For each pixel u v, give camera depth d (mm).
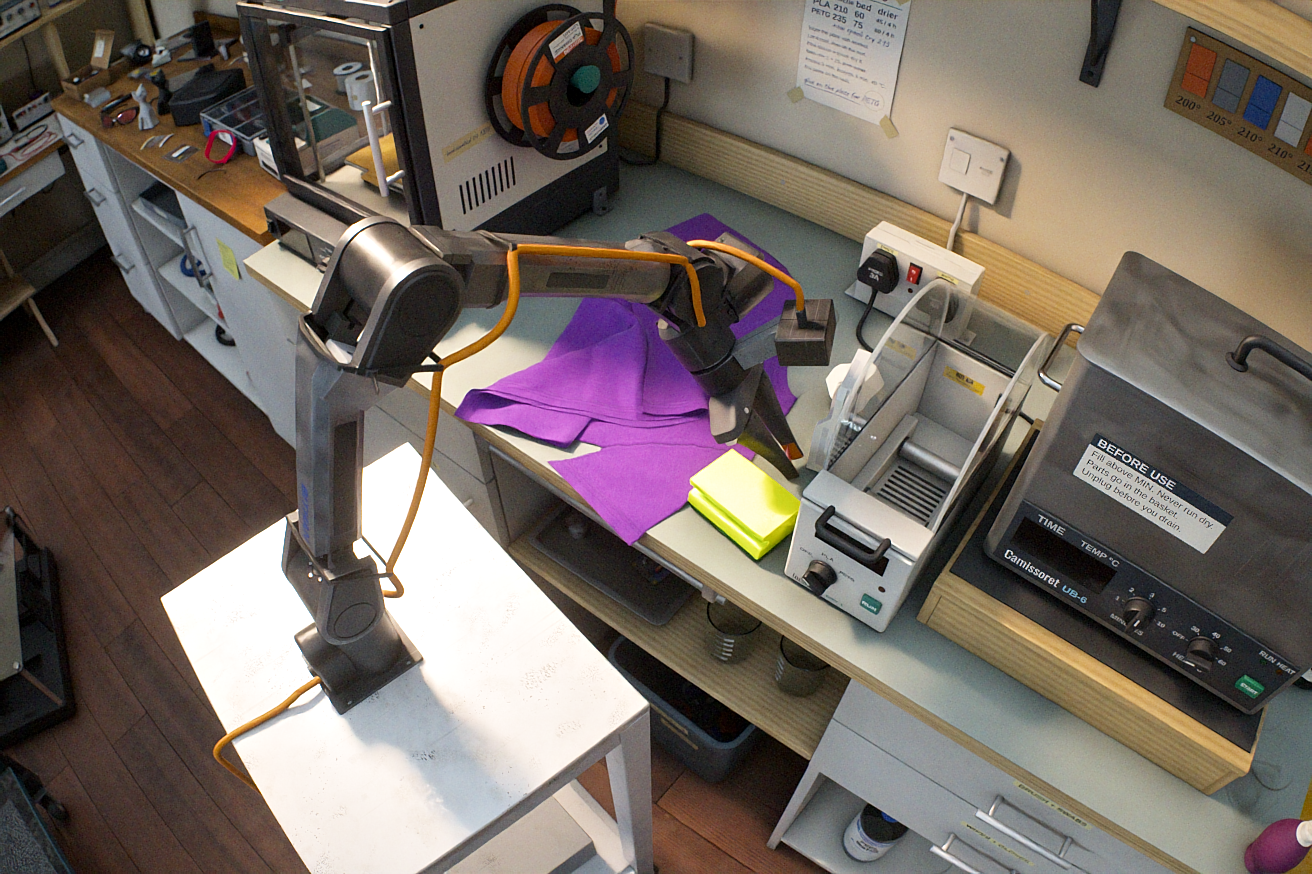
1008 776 755
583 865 1255
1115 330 552
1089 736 706
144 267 2031
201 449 2098
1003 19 837
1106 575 640
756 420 826
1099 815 656
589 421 952
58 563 1834
